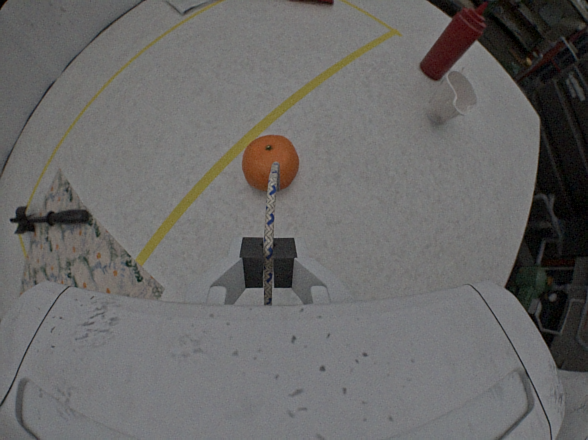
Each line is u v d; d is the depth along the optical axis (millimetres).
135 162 263
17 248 218
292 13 315
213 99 281
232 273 81
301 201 275
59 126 255
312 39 308
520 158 329
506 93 356
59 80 263
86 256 241
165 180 264
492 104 337
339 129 290
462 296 59
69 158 252
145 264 251
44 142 248
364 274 272
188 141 272
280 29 307
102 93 269
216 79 285
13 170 229
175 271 254
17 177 230
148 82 277
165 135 270
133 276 246
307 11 319
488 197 304
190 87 281
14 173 229
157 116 272
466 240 290
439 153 301
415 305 57
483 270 288
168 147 269
